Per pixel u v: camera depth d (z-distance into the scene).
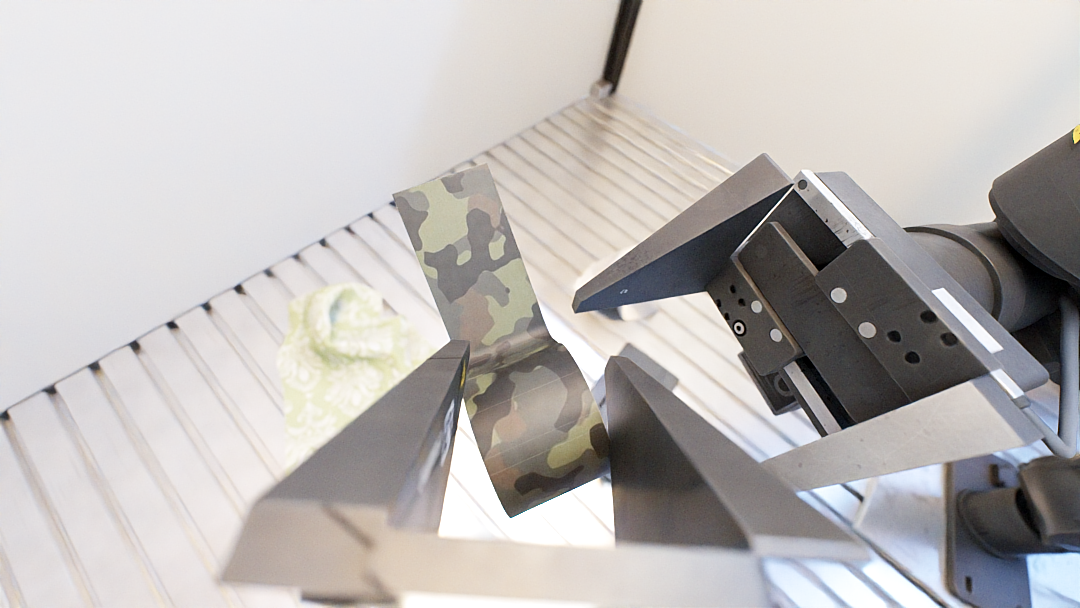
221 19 0.354
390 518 0.058
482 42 0.574
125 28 0.316
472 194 0.179
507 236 0.183
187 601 0.359
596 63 0.810
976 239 0.172
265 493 0.059
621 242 0.647
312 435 0.440
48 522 0.380
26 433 0.413
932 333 0.129
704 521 0.075
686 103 0.792
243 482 0.412
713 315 0.592
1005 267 0.166
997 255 0.168
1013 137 0.528
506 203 0.664
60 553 0.367
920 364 0.133
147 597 0.357
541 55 0.679
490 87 0.639
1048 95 0.490
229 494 0.415
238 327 0.499
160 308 0.475
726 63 0.706
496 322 0.185
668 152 0.795
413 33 0.490
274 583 0.052
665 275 0.193
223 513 0.396
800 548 0.062
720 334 0.575
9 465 0.397
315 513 0.057
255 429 0.440
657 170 0.754
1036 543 0.401
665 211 0.698
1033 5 0.461
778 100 0.684
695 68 0.745
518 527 0.419
